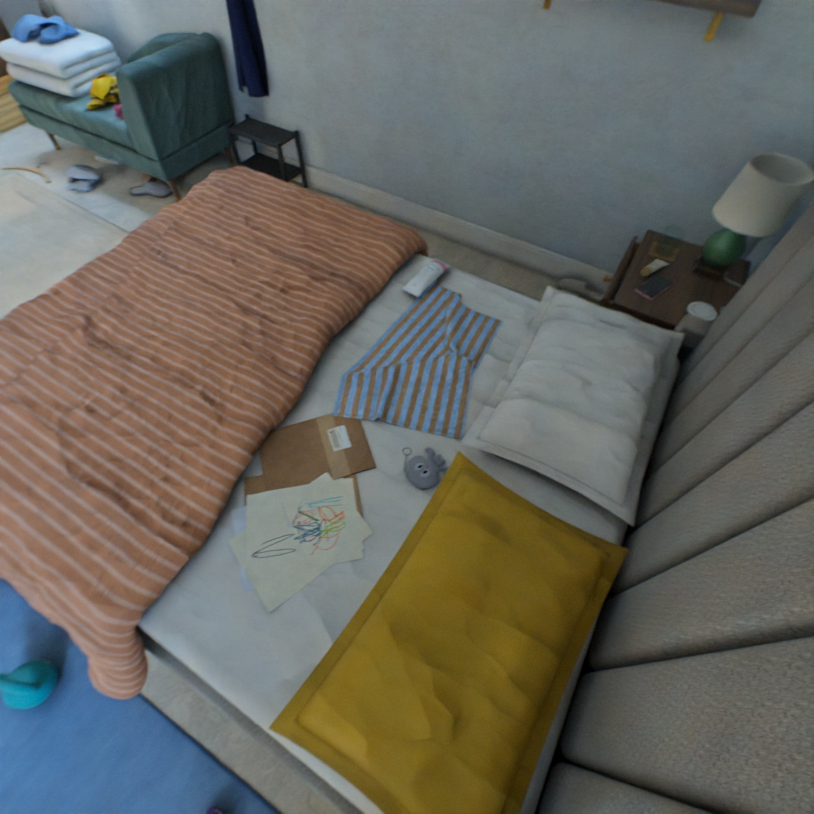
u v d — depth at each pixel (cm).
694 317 146.7
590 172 207.5
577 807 74.7
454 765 76.2
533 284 252.4
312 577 106.2
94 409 123.4
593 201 216.0
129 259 164.0
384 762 77.2
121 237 269.8
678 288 169.3
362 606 96.4
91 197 294.1
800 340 82.2
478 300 159.9
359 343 147.7
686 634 69.0
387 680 81.3
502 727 77.9
